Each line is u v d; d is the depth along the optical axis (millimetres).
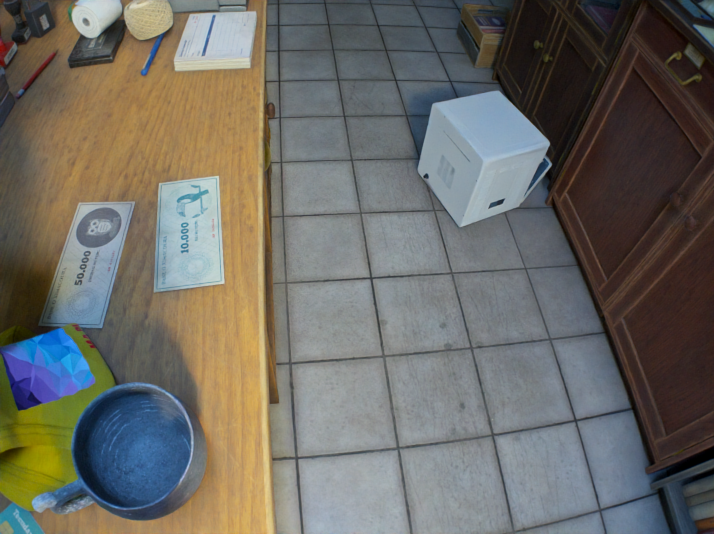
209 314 434
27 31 688
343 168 1907
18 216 481
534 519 1199
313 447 1287
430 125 1715
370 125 2074
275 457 1263
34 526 310
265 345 427
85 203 495
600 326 1573
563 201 1749
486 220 1808
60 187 509
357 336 1493
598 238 1552
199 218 496
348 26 2578
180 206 503
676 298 1184
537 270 1691
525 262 1707
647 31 1174
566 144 1760
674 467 1288
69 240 467
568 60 1684
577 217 1664
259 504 344
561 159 1807
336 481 1238
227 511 338
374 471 1261
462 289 1621
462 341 1508
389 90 2238
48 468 330
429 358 1467
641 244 1318
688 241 1119
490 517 1201
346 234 1718
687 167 1109
